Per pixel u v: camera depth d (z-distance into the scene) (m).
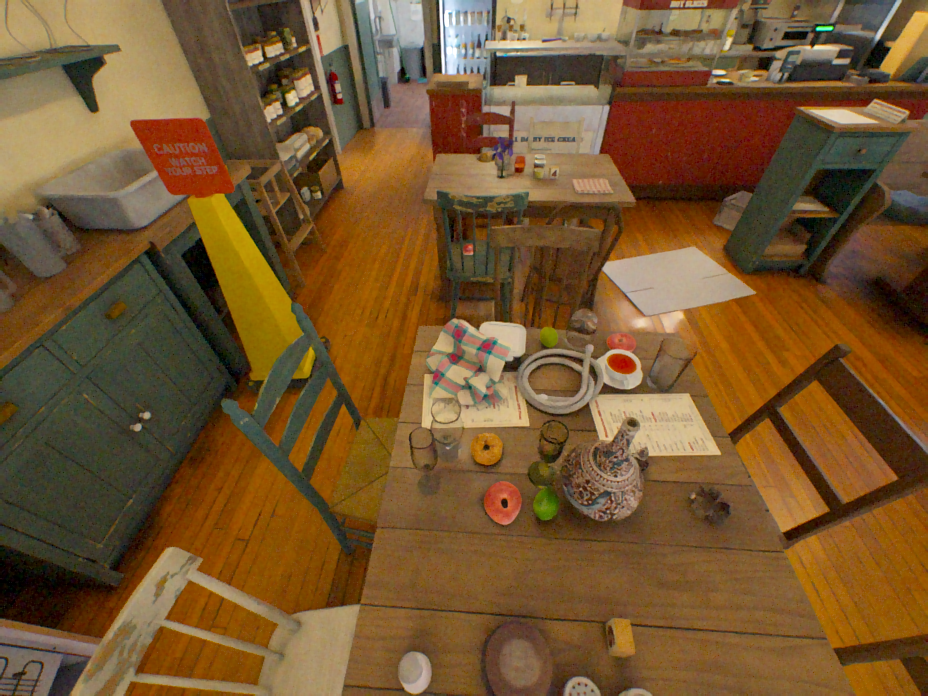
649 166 3.498
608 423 1.042
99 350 1.355
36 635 1.043
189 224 1.719
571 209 2.106
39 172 1.597
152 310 1.567
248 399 2.074
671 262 2.920
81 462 1.310
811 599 1.382
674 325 2.427
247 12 2.886
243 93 2.456
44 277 1.330
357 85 5.128
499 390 1.103
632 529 0.849
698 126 3.242
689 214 3.473
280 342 1.882
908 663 0.797
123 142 1.960
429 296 2.687
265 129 2.603
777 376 2.117
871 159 2.206
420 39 7.682
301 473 1.065
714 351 2.261
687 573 0.786
